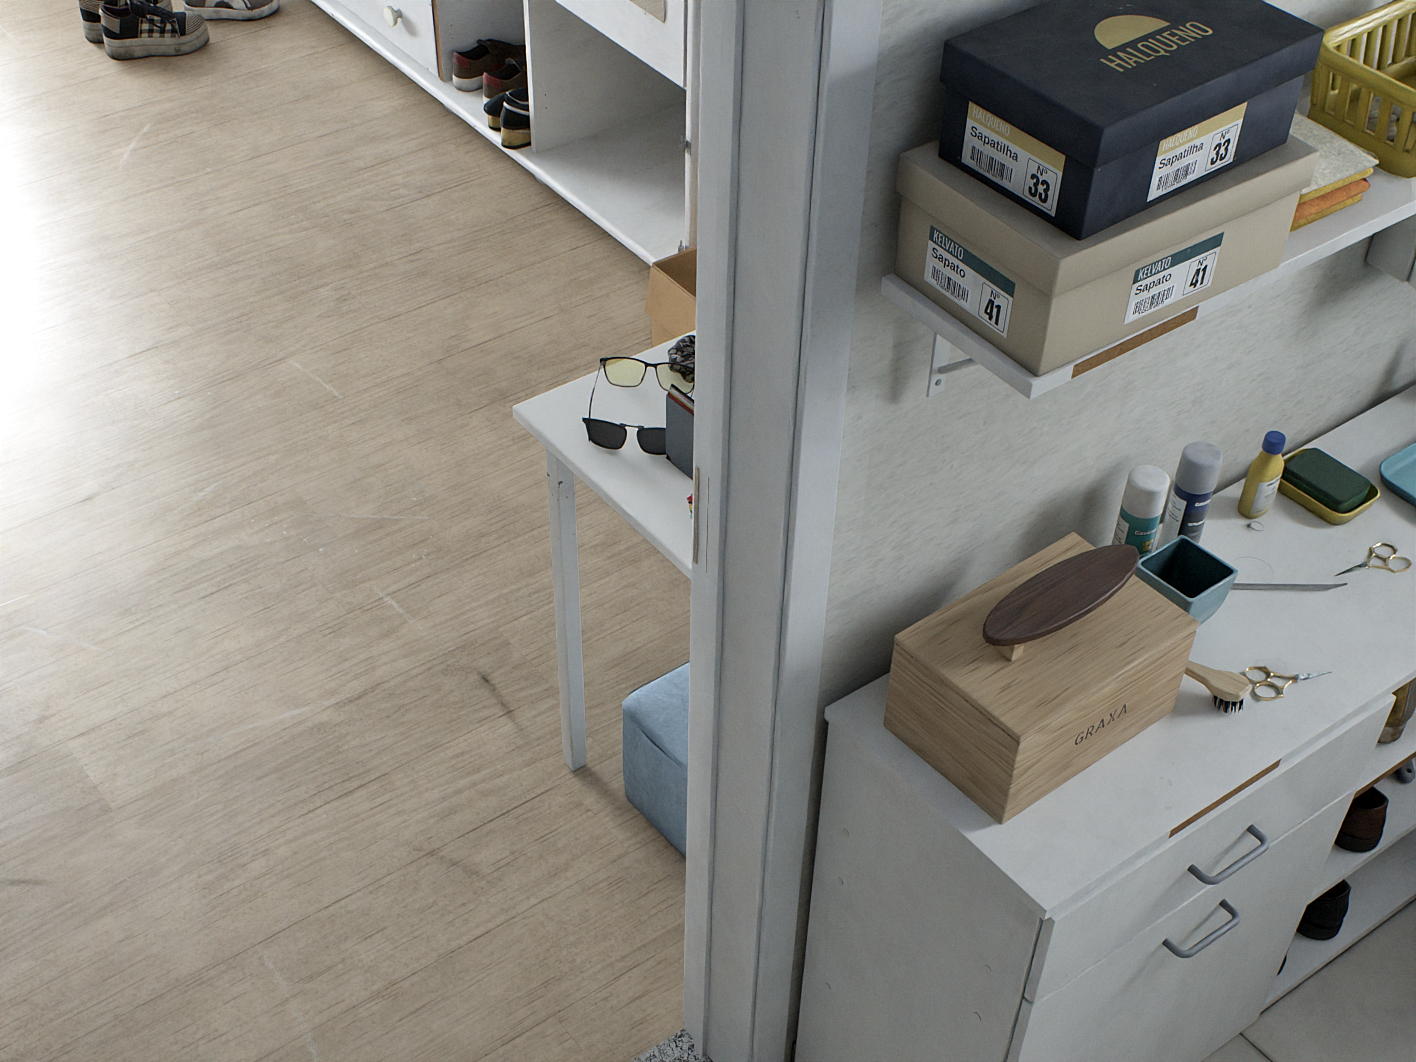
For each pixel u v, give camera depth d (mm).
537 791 3039
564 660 2884
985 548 2124
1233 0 1576
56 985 2749
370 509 3509
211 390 3744
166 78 4601
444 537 3461
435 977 2780
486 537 3465
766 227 1639
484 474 3591
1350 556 2284
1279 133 1603
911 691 1983
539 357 3856
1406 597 2236
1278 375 2311
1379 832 2577
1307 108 1908
